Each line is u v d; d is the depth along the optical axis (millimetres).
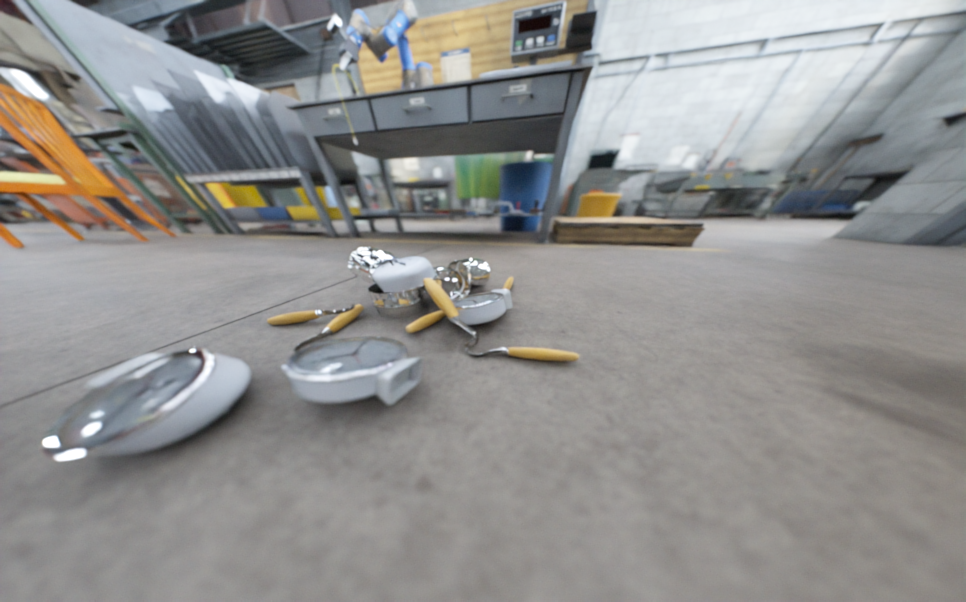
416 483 167
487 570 126
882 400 237
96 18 1269
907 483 165
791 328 379
